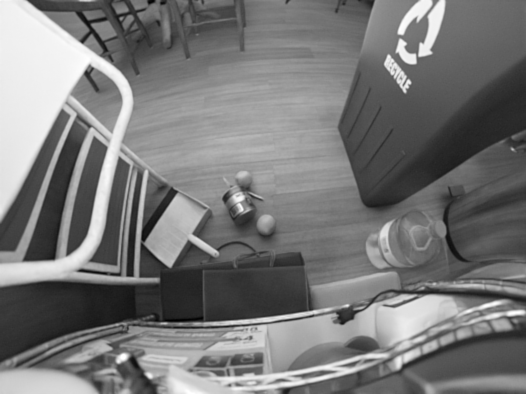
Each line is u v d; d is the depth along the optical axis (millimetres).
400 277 612
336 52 1094
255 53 1077
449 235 627
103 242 397
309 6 1470
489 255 479
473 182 747
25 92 172
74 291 344
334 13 1416
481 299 364
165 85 990
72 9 662
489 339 111
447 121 272
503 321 280
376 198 624
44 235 290
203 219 670
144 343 284
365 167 649
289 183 747
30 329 249
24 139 163
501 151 827
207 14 1231
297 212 706
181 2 1082
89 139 374
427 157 364
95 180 391
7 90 162
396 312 342
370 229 678
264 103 903
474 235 501
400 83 381
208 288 498
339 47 1125
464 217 549
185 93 951
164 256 651
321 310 447
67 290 324
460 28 211
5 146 151
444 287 360
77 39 1485
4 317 228
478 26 195
